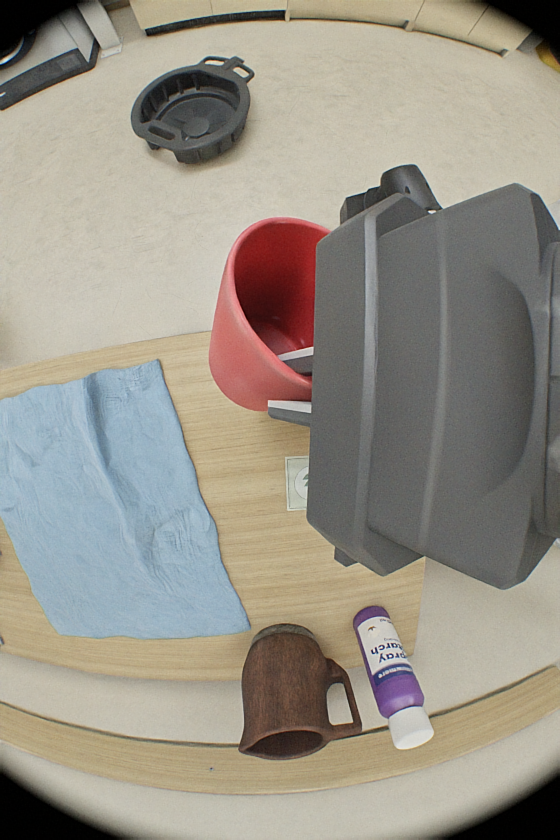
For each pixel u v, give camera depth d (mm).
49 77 783
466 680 389
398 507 68
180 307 1104
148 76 903
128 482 376
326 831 187
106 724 350
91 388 342
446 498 58
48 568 401
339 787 251
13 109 861
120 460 371
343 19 857
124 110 934
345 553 98
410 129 999
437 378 60
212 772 280
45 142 931
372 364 74
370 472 76
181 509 387
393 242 68
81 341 1106
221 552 404
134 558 396
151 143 908
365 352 75
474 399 53
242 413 372
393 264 69
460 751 259
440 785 221
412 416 65
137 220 1037
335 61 924
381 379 73
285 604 423
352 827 188
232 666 446
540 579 564
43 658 443
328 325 87
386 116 987
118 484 365
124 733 339
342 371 82
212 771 282
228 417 373
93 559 398
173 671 446
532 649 398
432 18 733
